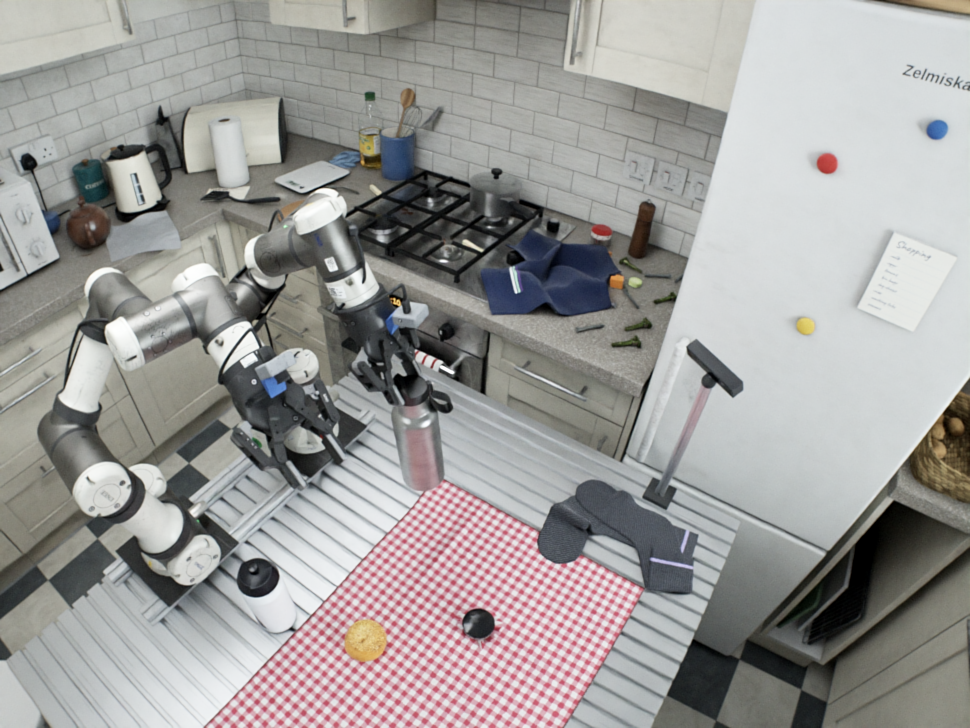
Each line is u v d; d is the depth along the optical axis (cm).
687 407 123.0
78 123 180.1
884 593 131.1
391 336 83.5
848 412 100.8
